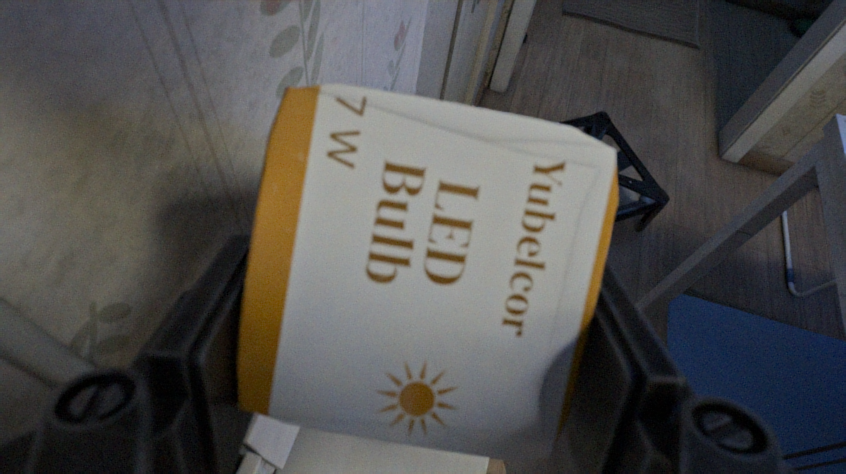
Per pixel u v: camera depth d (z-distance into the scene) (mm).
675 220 1783
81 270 116
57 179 101
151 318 152
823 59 1554
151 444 67
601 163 87
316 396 89
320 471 401
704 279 1672
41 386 115
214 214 170
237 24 148
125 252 130
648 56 2230
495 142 86
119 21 104
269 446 224
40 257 103
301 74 206
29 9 84
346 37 246
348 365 89
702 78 2193
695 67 2226
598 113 1766
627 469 79
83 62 98
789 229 1818
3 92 84
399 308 88
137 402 67
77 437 62
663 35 2302
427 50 676
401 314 88
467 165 86
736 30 2400
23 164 92
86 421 66
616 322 86
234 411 91
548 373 90
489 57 1913
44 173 97
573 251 88
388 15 309
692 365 1261
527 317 89
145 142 124
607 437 82
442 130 85
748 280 1688
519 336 89
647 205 1589
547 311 89
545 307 89
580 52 2194
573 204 87
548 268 88
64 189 104
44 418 64
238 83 159
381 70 335
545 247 88
